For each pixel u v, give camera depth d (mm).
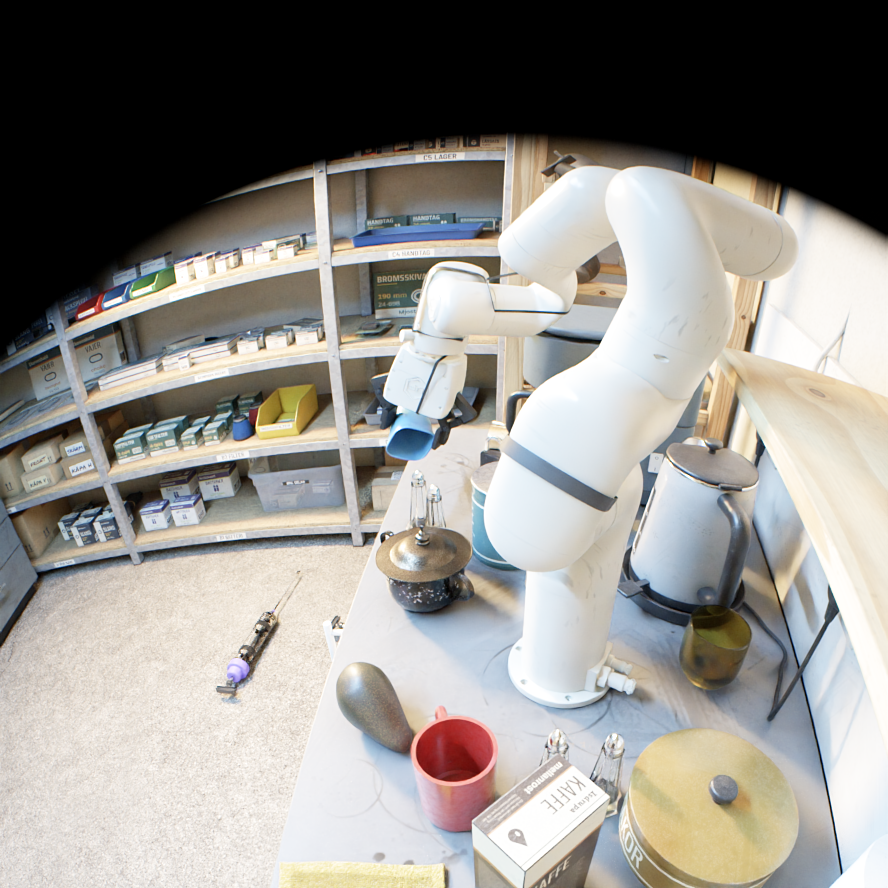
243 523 2142
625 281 1532
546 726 736
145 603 2108
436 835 669
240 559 2210
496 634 801
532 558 504
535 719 740
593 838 541
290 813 675
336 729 726
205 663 1953
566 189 303
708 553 730
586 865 586
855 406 396
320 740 719
